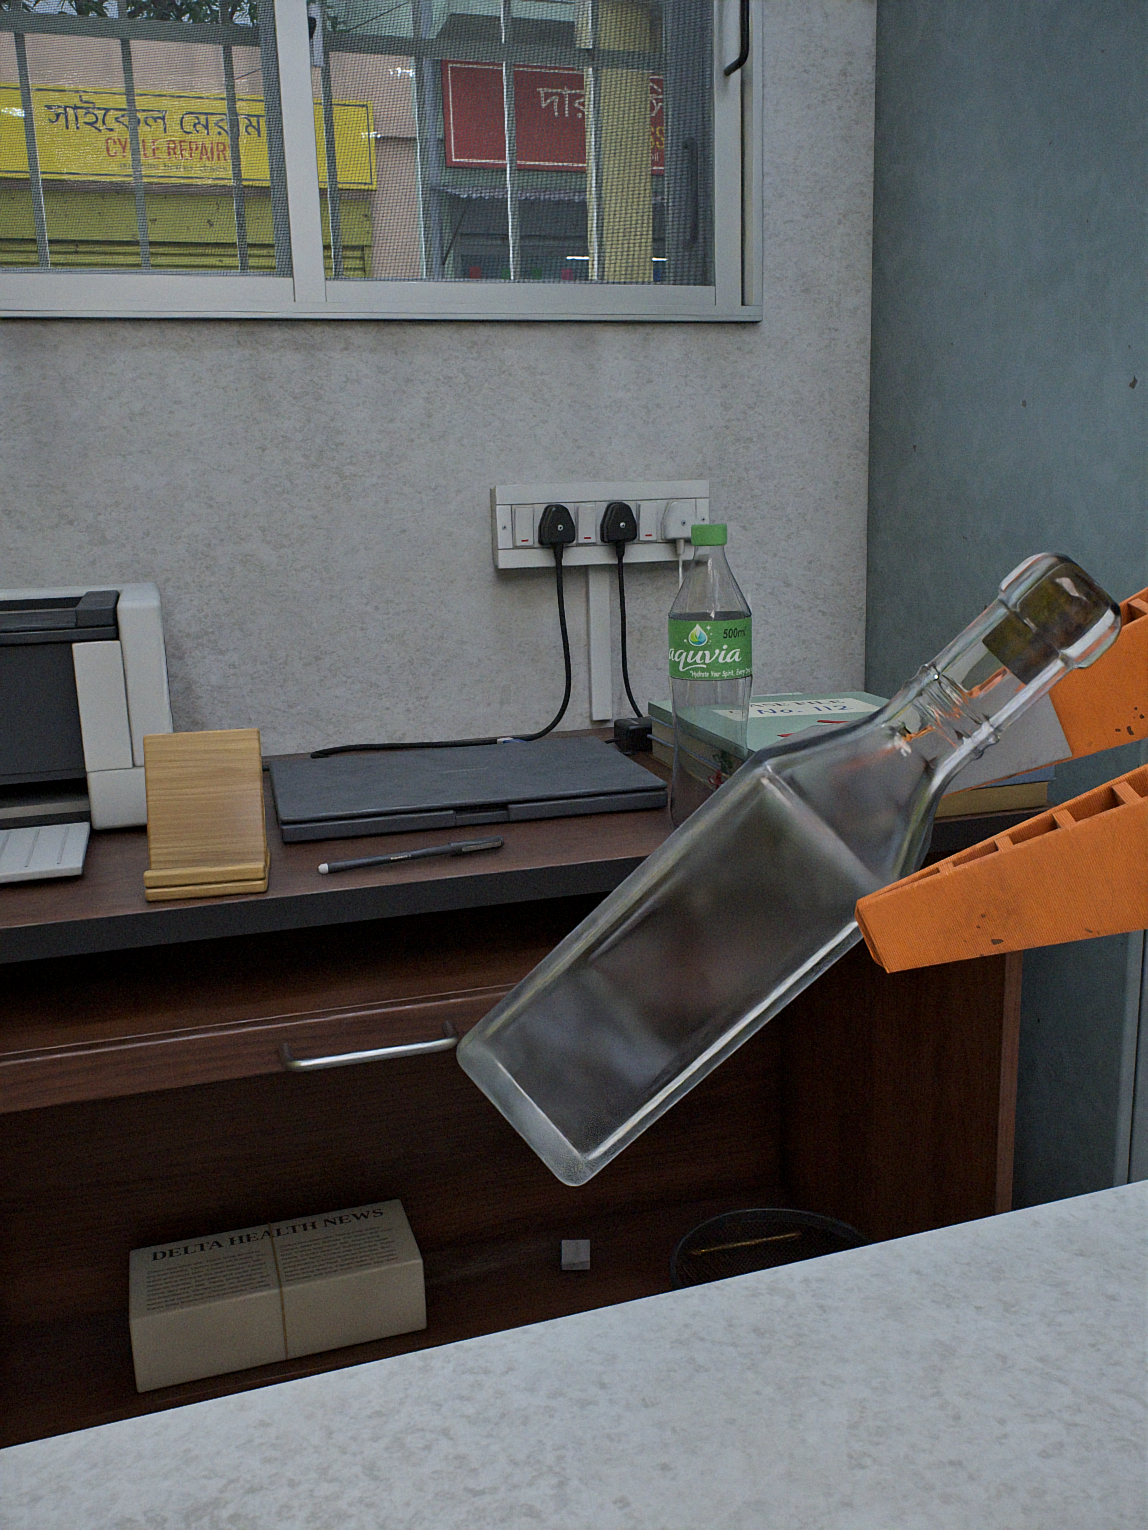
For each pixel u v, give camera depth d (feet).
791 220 4.885
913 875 0.796
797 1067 5.312
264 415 4.489
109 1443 1.290
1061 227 3.934
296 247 4.389
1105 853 0.736
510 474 4.771
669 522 4.762
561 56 5.055
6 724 3.558
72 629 3.536
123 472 4.397
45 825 3.640
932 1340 1.407
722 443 4.979
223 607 4.574
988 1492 1.196
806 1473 1.225
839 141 4.879
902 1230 4.590
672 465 4.939
